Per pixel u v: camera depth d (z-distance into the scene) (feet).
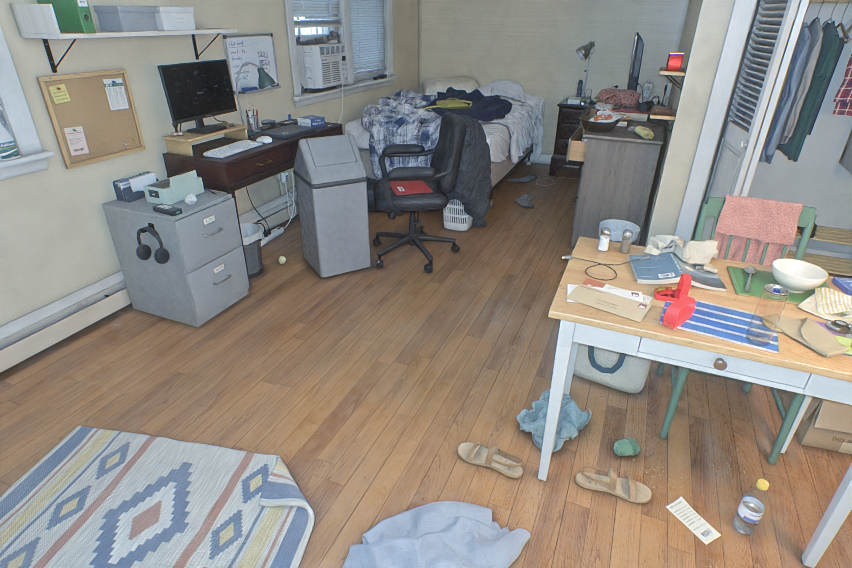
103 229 8.929
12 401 7.217
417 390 7.538
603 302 5.029
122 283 9.305
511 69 18.111
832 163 10.651
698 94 8.880
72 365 7.960
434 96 15.849
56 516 5.559
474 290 10.281
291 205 13.420
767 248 6.645
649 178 10.861
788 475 6.225
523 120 15.681
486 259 11.585
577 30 16.787
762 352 4.345
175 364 8.016
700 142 9.126
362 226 10.549
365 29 15.587
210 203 8.670
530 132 16.407
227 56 10.676
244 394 7.411
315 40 13.517
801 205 6.320
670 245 5.852
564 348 5.167
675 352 4.742
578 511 5.736
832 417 6.333
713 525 5.600
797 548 5.370
